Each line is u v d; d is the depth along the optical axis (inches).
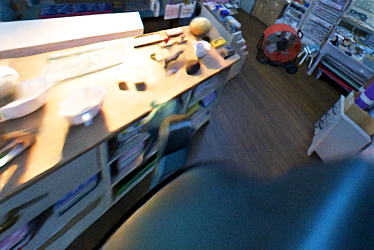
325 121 48.41
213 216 2.08
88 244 23.10
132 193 28.70
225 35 47.61
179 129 11.52
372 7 201.14
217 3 86.18
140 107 18.63
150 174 31.63
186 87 23.20
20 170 11.86
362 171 2.54
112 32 27.38
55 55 20.31
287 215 2.01
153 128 13.71
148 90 20.83
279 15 121.38
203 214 2.10
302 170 3.31
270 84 68.03
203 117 41.38
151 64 24.78
